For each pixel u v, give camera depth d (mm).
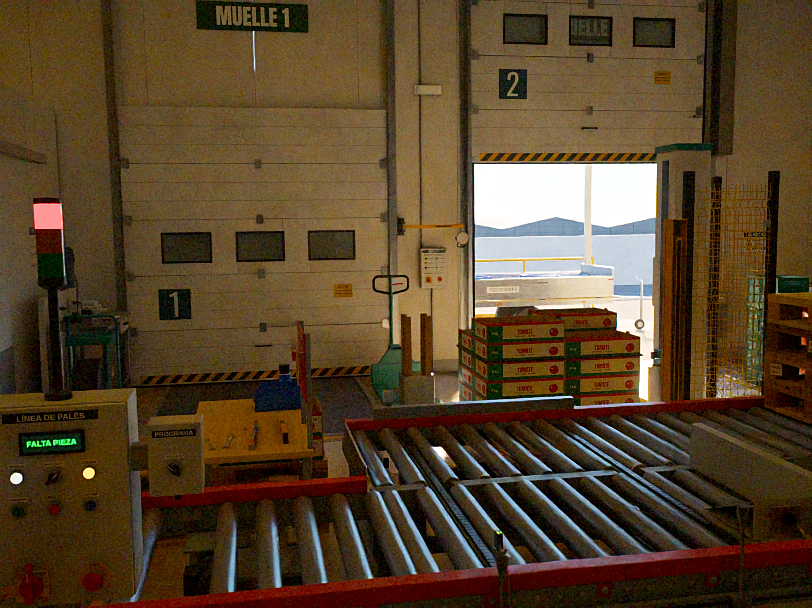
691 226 4975
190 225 8914
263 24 8915
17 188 7165
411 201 9417
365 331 9386
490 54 9343
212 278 9011
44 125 8187
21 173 7306
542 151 9568
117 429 1828
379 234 9307
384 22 9165
